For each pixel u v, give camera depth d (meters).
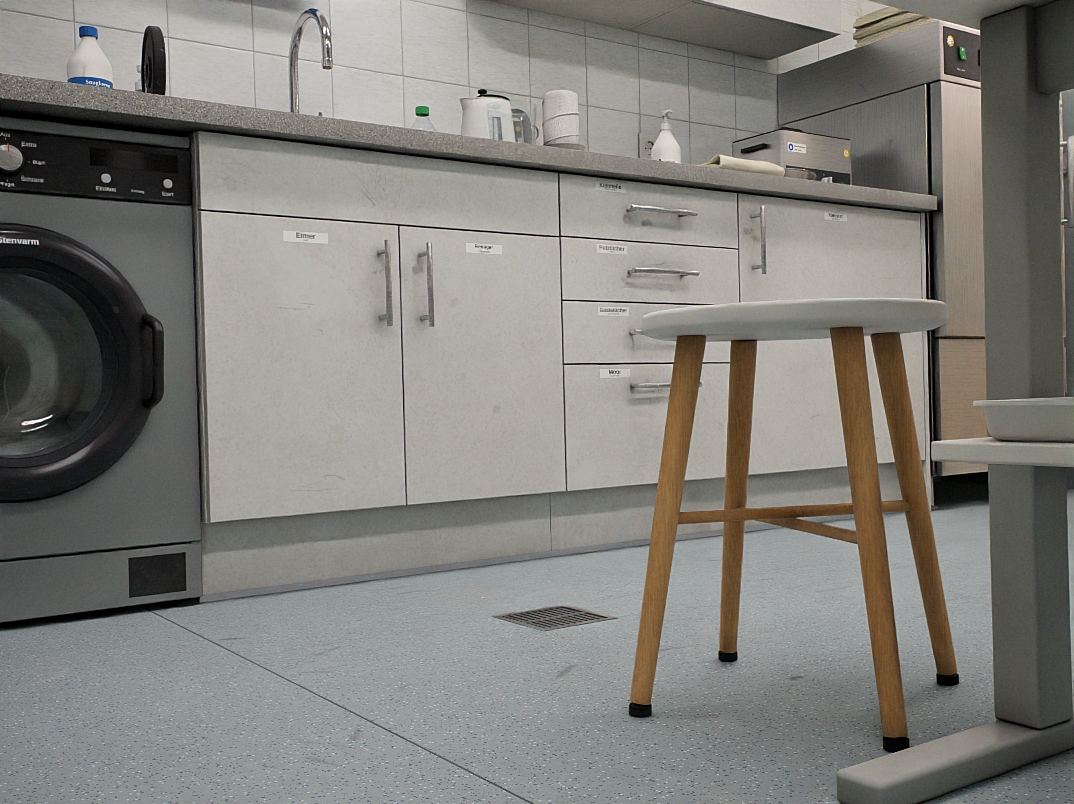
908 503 1.353
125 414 1.908
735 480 1.459
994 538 1.119
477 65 3.015
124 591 1.951
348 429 2.161
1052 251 1.105
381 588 2.154
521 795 1.026
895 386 1.339
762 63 3.641
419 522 2.323
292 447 2.095
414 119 2.903
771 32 3.367
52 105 1.829
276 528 2.144
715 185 2.684
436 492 2.272
